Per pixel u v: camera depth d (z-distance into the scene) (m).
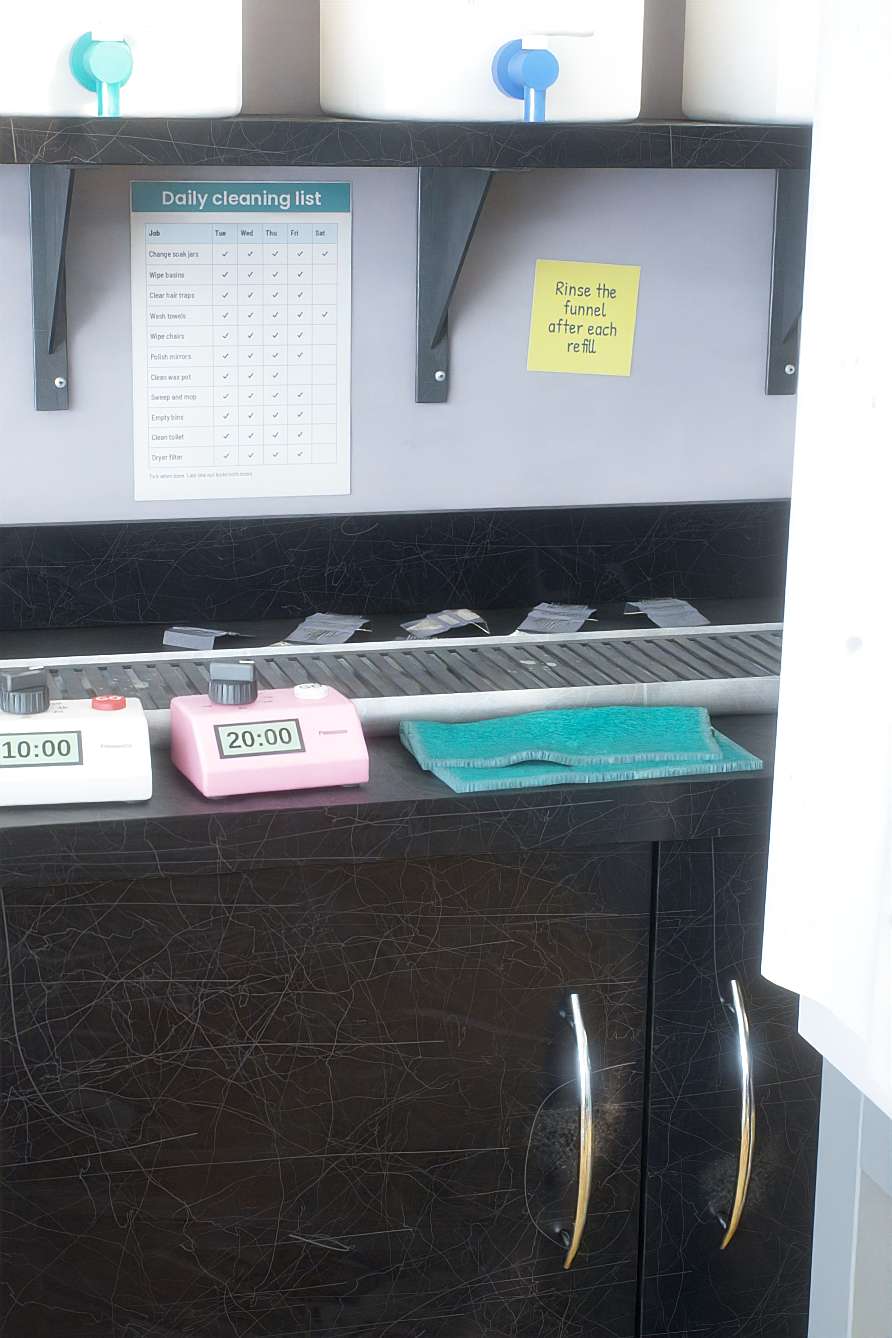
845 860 1.163
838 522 1.141
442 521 1.678
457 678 1.502
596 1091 1.344
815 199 1.131
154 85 1.343
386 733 1.367
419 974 1.298
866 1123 1.198
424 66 1.382
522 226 1.663
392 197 1.634
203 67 1.349
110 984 1.251
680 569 1.735
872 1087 1.165
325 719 1.273
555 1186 1.351
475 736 1.344
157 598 1.636
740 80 1.482
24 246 1.575
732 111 1.497
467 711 1.376
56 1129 1.262
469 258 1.658
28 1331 1.285
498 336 1.676
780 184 1.698
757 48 1.459
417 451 1.680
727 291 1.714
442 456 1.686
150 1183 1.284
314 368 1.645
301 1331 1.329
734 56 1.489
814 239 1.134
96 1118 1.267
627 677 1.430
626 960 1.330
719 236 1.703
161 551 1.629
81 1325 1.292
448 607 1.694
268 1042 1.283
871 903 1.139
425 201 1.632
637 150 1.429
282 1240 1.313
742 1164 1.339
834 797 1.169
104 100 1.303
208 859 1.229
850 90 1.096
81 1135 1.267
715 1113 1.368
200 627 1.634
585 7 1.399
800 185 1.682
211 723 1.254
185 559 1.635
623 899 1.320
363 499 1.678
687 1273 1.387
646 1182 1.367
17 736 1.231
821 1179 1.255
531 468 1.706
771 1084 1.373
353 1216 1.321
